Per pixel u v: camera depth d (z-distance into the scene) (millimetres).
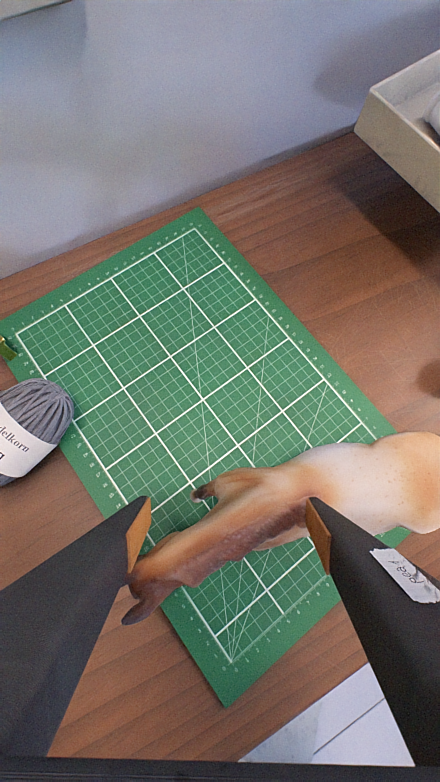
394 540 273
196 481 279
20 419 234
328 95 353
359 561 98
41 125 247
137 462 281
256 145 361
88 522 271
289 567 265
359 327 328
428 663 65
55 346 306
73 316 315
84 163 286
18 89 224
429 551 276
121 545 112
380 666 78
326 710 956
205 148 333
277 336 318
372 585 88
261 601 258
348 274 344
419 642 69
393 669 72
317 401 302
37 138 253
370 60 342
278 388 304
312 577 263
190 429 291
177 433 289
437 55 291
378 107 277
